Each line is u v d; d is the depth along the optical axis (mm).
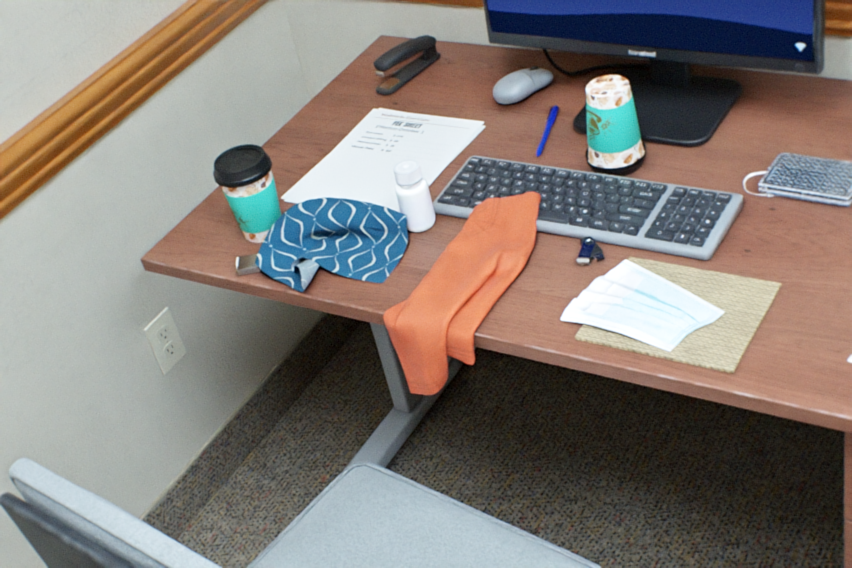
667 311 1662
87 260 2248
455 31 2383
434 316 1752
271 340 2739
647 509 2404
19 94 2055
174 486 2543
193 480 2589
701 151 1948
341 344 2946
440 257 1844
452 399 2741
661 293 1699
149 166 2332
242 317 2642
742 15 1848
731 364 1575
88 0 2139
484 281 1785
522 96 2143
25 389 2184
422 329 1755
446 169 2048
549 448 2574
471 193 1944
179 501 2564
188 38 2317
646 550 2330
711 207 1796
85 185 2211
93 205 2235
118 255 2309
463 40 2387
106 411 2359
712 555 2293
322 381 2869
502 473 2547
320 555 1835
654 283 1718
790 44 1835
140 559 1333
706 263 1741
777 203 1812
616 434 2568
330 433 2734
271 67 2569
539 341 1685
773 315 1635
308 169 2131
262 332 2708
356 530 1861
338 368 2893
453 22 2372
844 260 1690
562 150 2025
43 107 2101
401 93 2267
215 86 2440
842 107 1964
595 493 2459
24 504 1433
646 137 1988
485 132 2111
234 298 2608
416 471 2597
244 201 1934
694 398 2602
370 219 1914
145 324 2402
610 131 1892
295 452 2710
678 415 2574
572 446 2566
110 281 2304
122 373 2375
